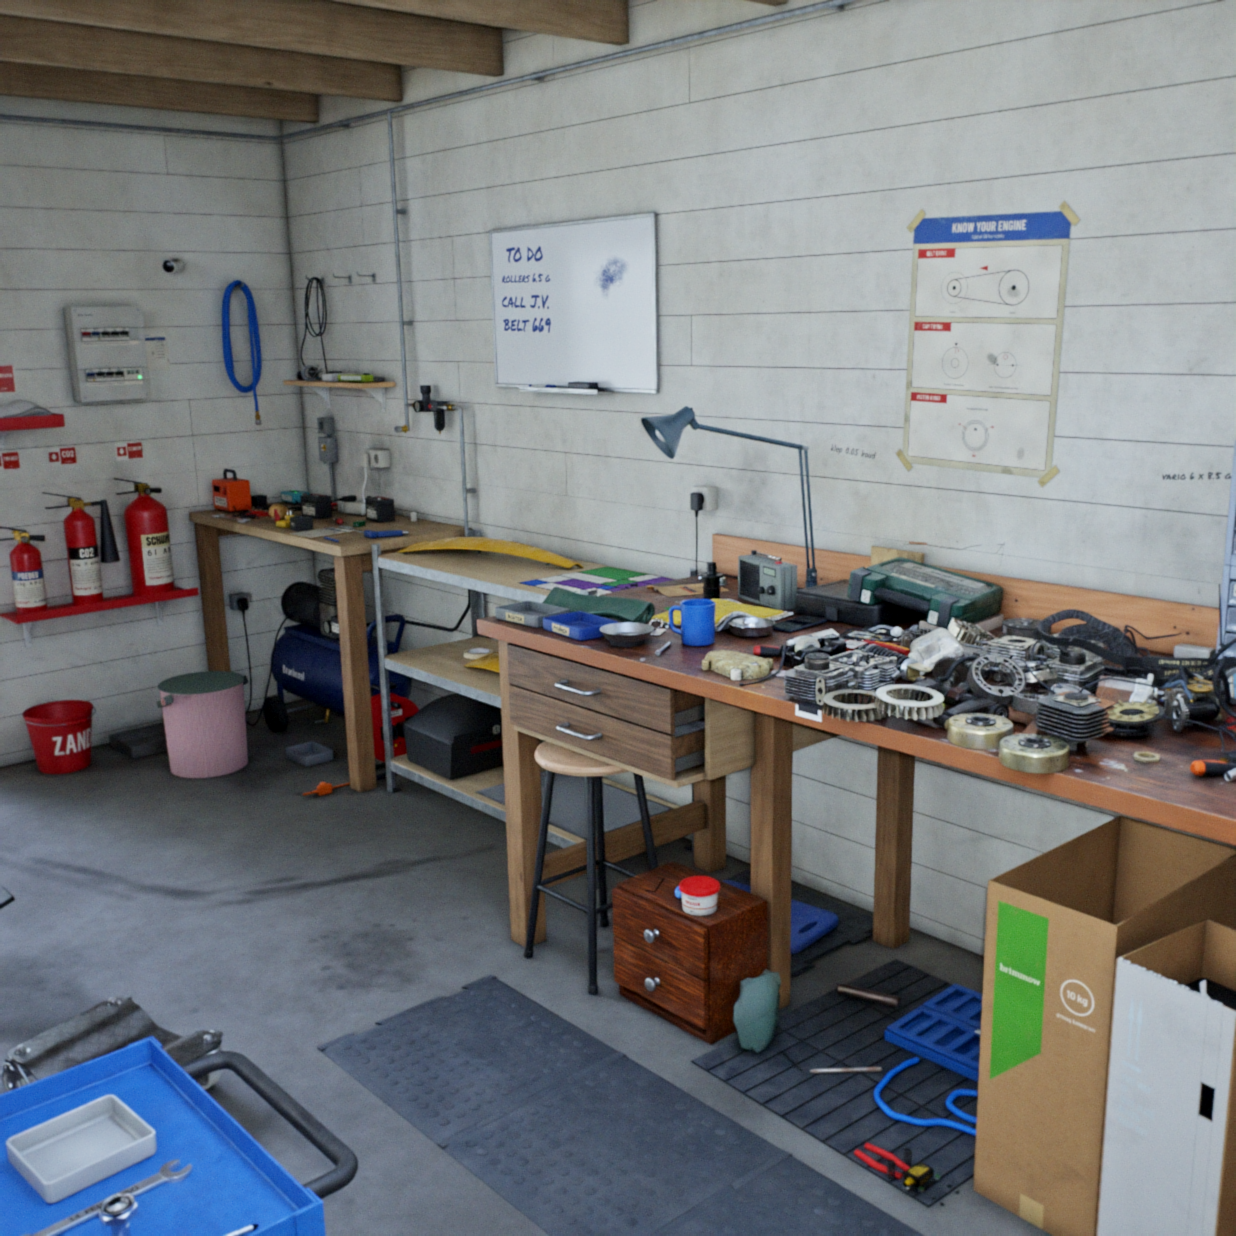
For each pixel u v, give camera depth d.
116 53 4.017
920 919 3.529
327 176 5.158
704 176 3.664
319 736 5.335
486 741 4.474
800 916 3.564
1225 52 2.578
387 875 3.977
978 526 3.185
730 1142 2.648
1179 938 2.229
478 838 4.247
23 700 5.047
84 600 4.995
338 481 5.498
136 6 3.455
